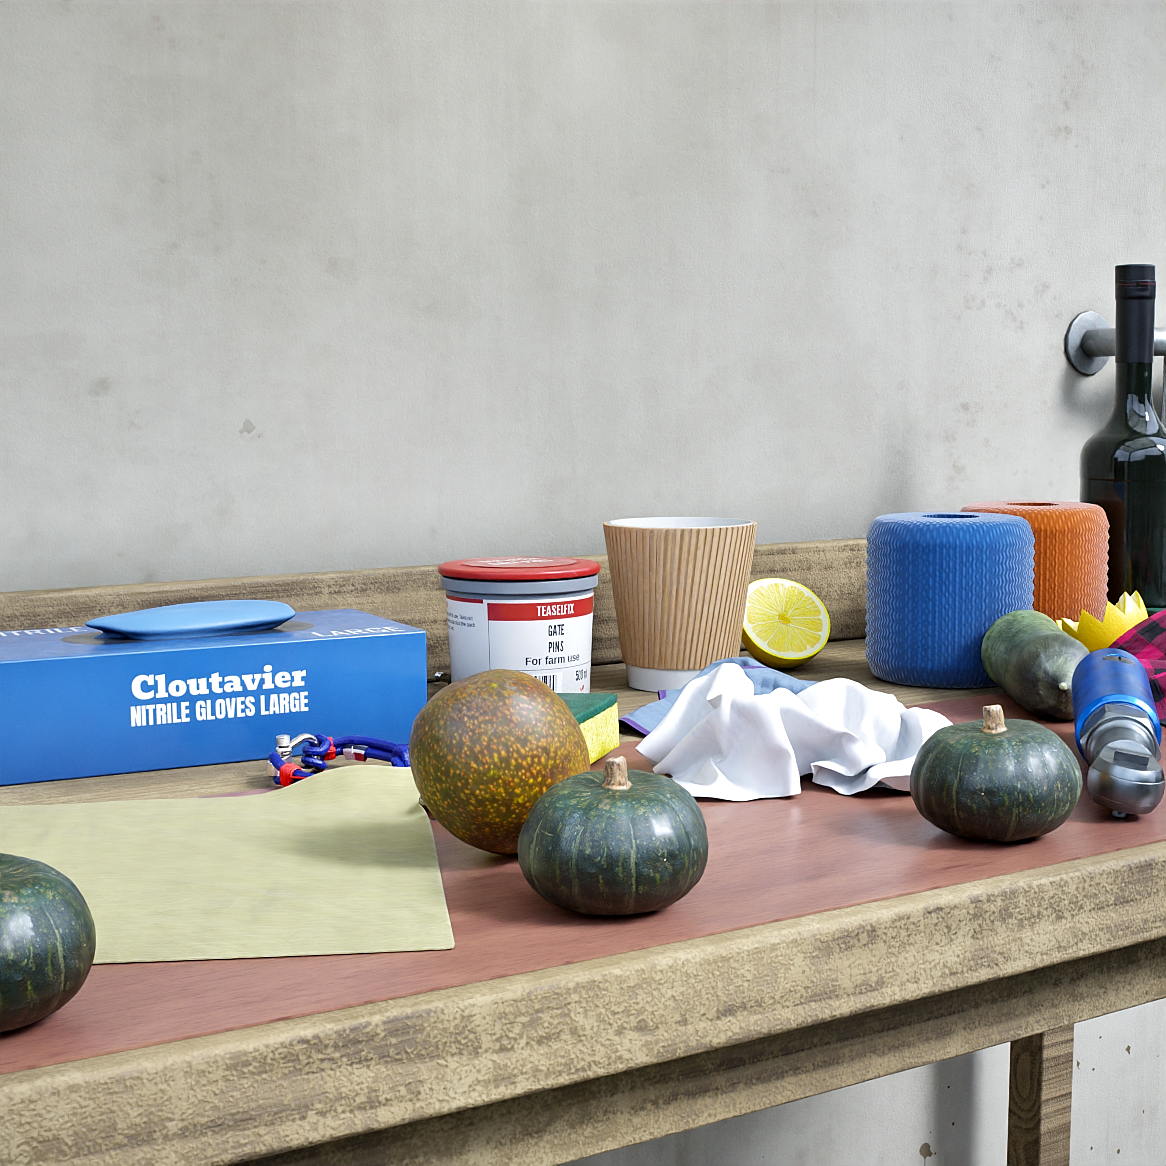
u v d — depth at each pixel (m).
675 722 0.903
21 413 1.097
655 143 1.322
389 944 0.632
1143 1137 1.715
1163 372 1.572
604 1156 1.379
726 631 1.170
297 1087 0.553
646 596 1.160
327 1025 0.559
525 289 1.276
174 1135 0.533
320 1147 0.607
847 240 1.425
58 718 0.911
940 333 1.486
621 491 1.333
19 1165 0.508
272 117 1.165
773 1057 0.709
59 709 0.911
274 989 0.588
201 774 0.929
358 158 1.200
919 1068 1.548
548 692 0.731
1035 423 1.552
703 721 0.878
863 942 0.671
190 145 1.138
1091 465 1.374
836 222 1.418
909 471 1.481
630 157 1.312
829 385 1.428
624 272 1.318
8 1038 0.542
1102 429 1.384
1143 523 1.355
